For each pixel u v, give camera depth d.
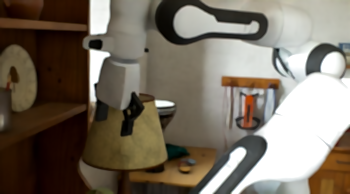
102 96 0.895
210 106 3.070
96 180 2.101
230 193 0.592
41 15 1.308
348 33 2.835
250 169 0.599
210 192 0.599
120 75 0.849
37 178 1.386
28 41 1.272
